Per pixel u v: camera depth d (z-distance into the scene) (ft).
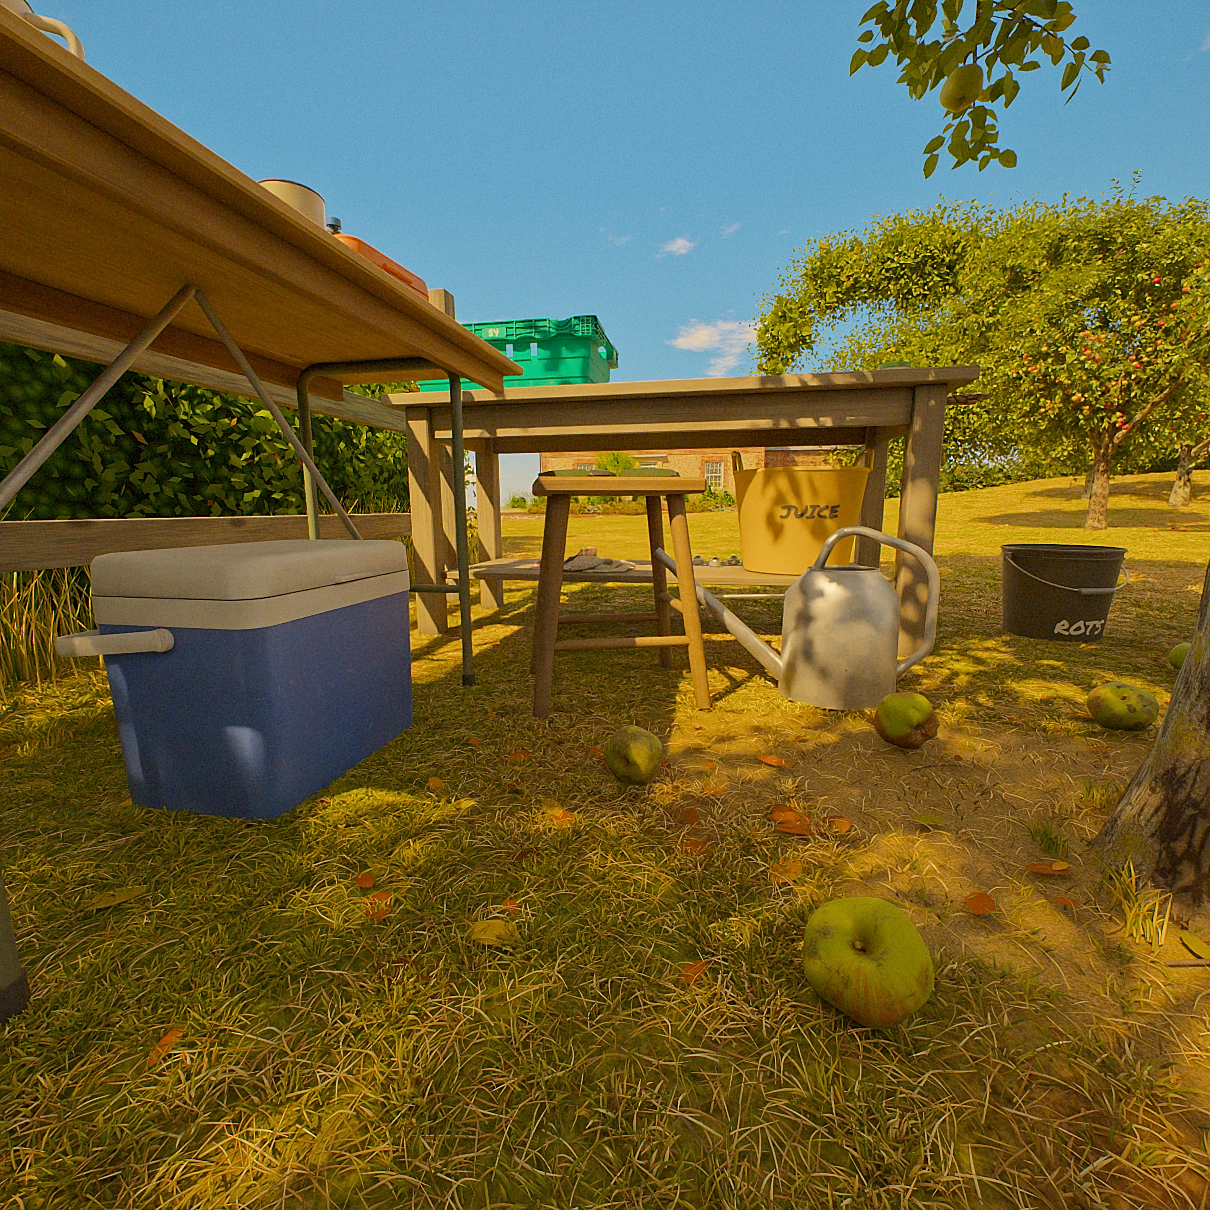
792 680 3.799
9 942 1.446
